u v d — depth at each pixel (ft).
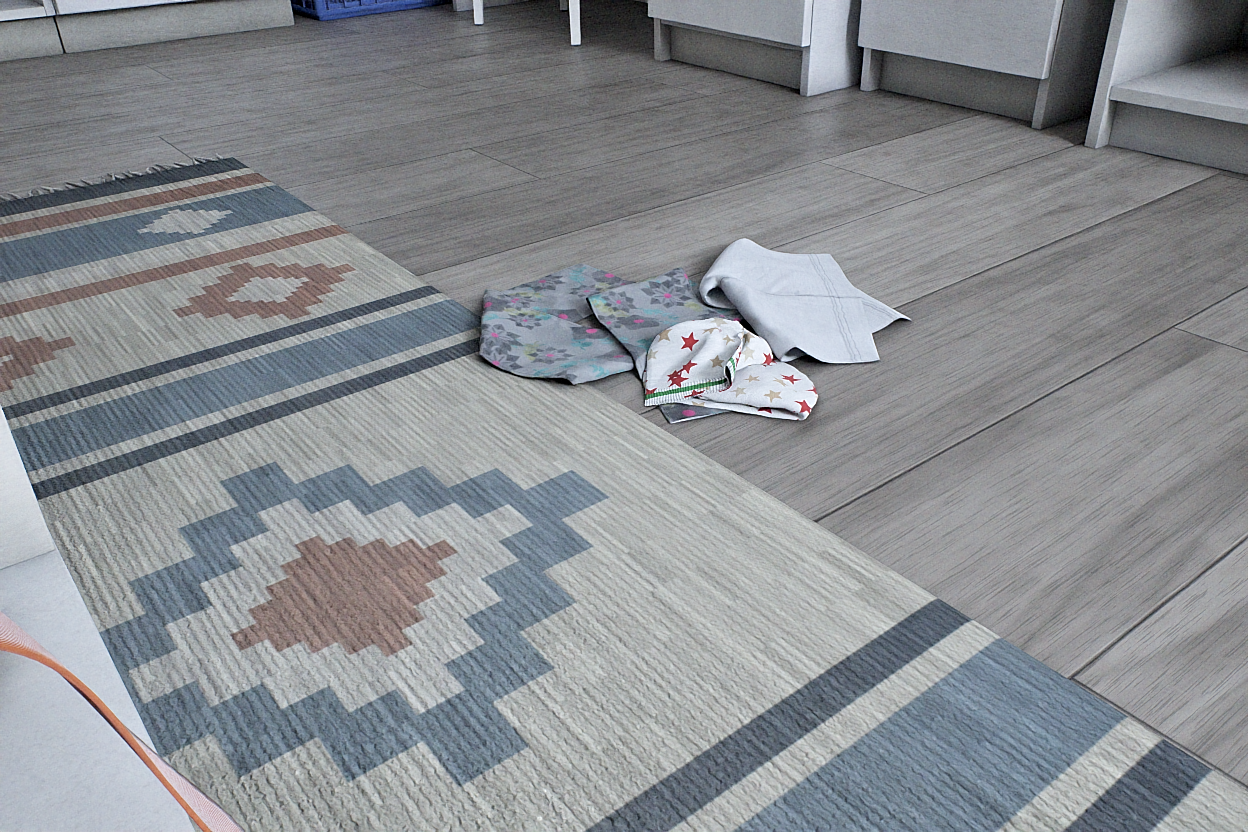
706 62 6.462
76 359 3.109
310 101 5.918
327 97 5.994
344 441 2.669
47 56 7.137
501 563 2.224
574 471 2.526
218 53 7.150
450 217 4.181
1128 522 2.328
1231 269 3.546
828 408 2.794
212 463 2.593
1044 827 1.629
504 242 3.926
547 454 2.595
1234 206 4.080
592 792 1.702
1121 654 1.972
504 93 6.000
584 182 4.539
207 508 2.426
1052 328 3.186
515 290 3.511
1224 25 5.077
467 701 1.882
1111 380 2.894
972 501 2.409
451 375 2.973
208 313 3.382
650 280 3.441
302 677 1.944
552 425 2.718
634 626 2.044
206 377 2.992
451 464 2.564
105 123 5.563
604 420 2.735
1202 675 1.922
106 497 2.474
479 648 2.000
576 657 1.973
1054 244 3.783
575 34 7.099
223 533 2.340
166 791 1.281
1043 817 1.645
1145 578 2.161
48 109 5.846
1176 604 2.091
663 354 2.977
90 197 4.434
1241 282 3.451
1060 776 1.713
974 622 2.039
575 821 1.654
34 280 3.652
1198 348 3.049
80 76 6.577
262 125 5.478
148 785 1.289
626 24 7.825
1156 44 4.753
